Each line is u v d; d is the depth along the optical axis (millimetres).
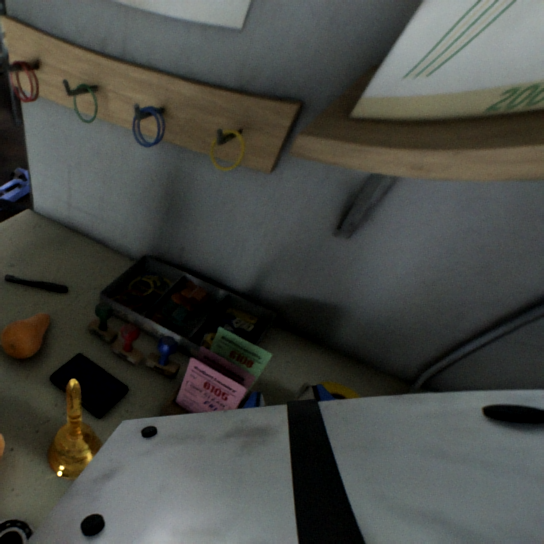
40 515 476
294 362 672
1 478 504
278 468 93
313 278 641
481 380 607
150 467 110
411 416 101
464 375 613
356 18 472
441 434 92
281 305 705
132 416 577
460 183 494
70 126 752
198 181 658
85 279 797
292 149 374
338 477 78
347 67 487
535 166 321
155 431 131
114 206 801
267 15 503
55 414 572
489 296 542
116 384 601
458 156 328
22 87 746
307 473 82
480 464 82
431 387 646
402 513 72
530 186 480
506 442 87
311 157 369
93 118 654
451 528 69
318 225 588
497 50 343
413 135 351
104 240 879
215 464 102
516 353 570
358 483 81
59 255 848
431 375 636
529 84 346
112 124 694
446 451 86
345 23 476
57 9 649
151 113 575
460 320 570
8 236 884
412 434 94
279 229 625
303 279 651
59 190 872
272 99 523
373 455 89
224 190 640
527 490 76
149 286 785
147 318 669
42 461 522
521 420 93
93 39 635
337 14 476
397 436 94
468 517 71
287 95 524
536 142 319
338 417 109
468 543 66
